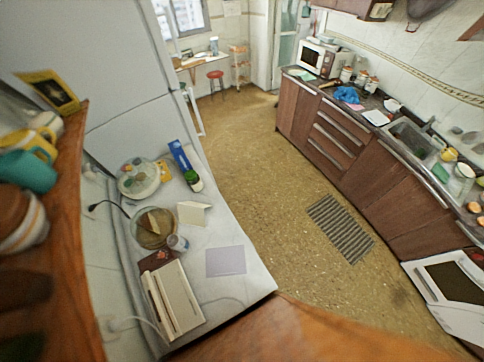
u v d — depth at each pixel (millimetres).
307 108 1581
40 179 275
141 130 802
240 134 2336
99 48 425
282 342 212
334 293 1381
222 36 2152
